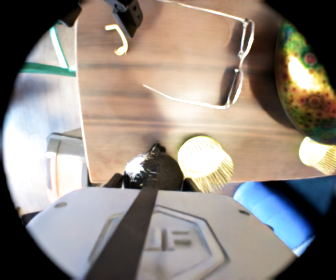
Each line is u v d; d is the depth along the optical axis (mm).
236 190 1483
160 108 238
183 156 240
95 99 224
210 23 200
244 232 52
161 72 220
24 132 1088
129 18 125
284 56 158
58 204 58
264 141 276
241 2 190
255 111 254
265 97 246
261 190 1275
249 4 192
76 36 190
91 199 64
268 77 235
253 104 249
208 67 223
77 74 209
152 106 236
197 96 237
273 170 303
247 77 232
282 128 270
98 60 205
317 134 180
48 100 1030
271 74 233
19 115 1036
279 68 172
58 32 872
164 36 202
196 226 54
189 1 187
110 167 266
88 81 214
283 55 159
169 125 249
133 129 246
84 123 235
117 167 267
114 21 189
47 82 985
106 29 191
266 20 202
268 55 222
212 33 206
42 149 1155
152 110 238
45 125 1091
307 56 135
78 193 69
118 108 232
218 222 57
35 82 971
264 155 287
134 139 252
